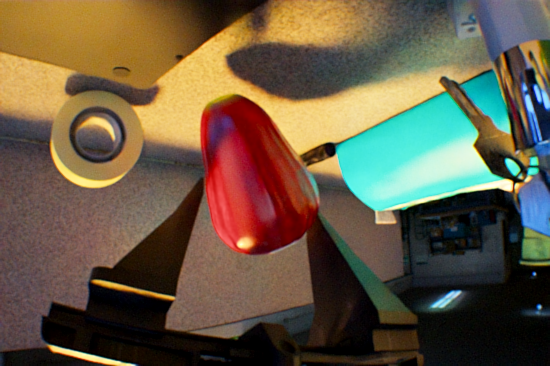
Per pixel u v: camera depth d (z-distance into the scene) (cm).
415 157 22.9
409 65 16.7
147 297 10.0
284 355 10.2
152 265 10.3
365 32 13.9
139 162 31.6
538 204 7.2
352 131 27.5
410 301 922.7
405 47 15.0
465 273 1038.7
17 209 22.6
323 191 52.3
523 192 7.5
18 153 23.2
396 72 17.5
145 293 9.7
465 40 13.8
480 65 16.0
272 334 11.6
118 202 29.4
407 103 21.8
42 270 23.2
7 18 8.5
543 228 7.0
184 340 11.4
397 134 23.7
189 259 33.7
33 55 10.9
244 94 20.0
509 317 548.8
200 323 33.0
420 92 20.0
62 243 24.9
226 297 36.0
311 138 29.0
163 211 32.6
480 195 423.3
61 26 9.6
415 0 11.4
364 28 13.6
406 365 14.5
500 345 418.2
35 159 24.3
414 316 13.5
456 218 365.7
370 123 25.7
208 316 33.8
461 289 973.1
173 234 12.1
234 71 17.2
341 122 25.4
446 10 11.8
